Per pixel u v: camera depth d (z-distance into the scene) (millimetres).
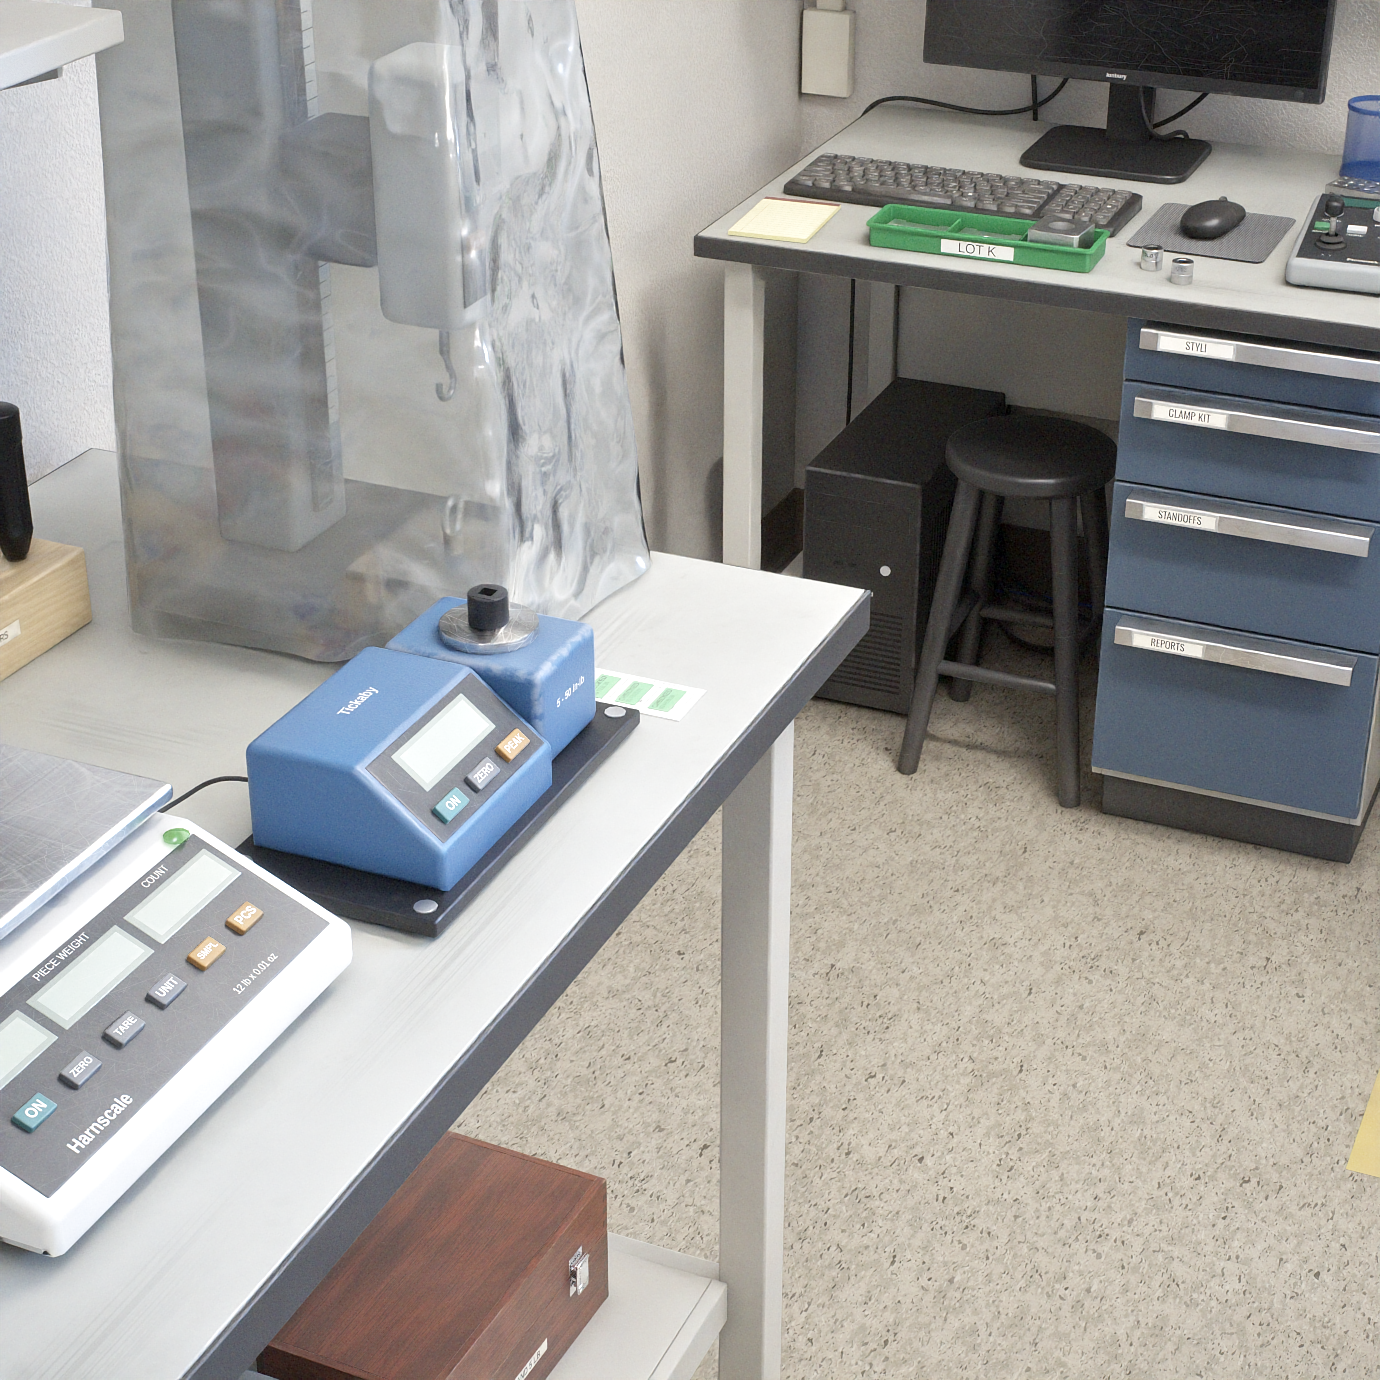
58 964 1416
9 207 2165
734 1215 2267
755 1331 2318
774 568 4068
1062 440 3376
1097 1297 2574
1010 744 3575
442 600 1796
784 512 4077
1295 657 3114
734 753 1803
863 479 3495
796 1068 2912
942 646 3424
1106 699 3278
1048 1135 2804
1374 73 3471
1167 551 3156
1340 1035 2968
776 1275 2316
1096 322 3692
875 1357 2498
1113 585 3205
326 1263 1363
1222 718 3223
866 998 3034
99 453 2268
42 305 2231
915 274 3100
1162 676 3232
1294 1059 2927
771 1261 2294
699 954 3115
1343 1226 2670
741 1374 2348
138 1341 1270
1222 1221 2677
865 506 3510
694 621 1974
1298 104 3530
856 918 3186
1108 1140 2796
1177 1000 3030
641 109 3300
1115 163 3425
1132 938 3146
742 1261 2287
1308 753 3196
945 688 3722
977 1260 2623
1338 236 3020
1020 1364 2490
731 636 1951
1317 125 3531
